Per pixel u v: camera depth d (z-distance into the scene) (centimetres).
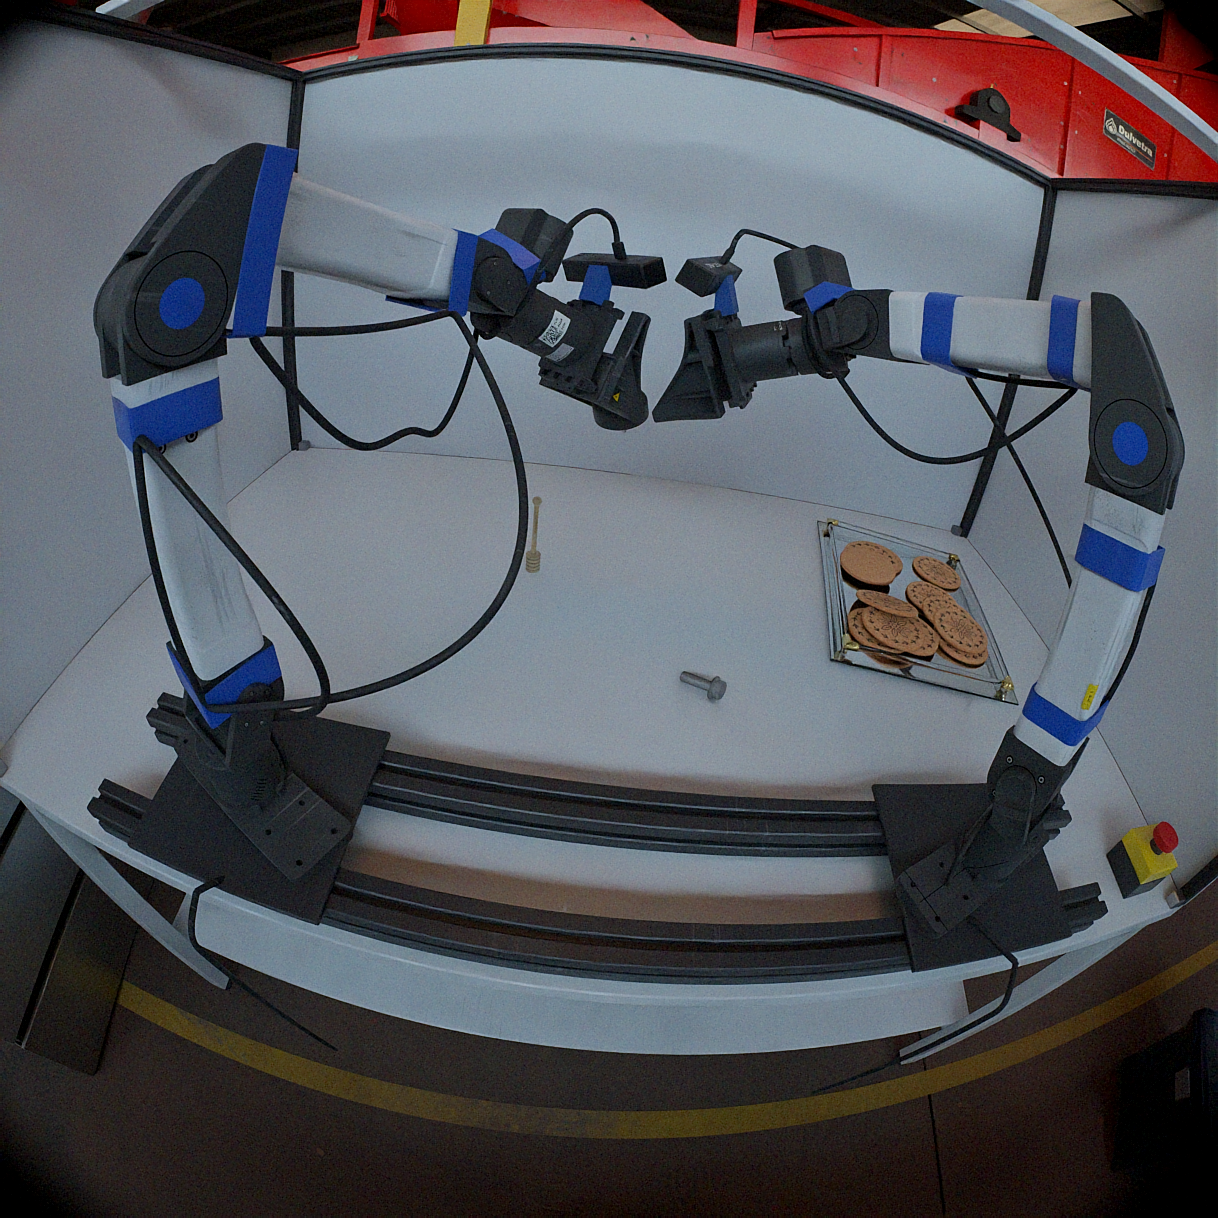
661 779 54.2
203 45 39.2
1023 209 69.1
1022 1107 62.7
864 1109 71.6
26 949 47.5
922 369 92.5
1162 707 49.3
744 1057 84.4
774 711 63.0
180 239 18.1
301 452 109.6
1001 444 35.8
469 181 80.4
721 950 36.8
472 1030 69.3
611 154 76.7
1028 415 85.9
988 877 37.6
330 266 28.8
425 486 99.6
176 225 17.5
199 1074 62.4
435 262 34.9
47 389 42.4
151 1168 42.0
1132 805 49.9
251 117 59.4
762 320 91.9
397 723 56.2
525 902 42.3
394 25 144.8
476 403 105.1
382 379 102.9
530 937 36.2
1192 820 39.1
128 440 22.3
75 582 53.8
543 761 54.7
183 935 69.4
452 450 110.9
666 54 63.3
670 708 62.2
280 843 37.1
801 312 49.3
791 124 69.7
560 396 103.5
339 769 45.1
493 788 47.5
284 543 80.9
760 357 50.0
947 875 38.3
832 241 81.6
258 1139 55.9
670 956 35.7
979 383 91.8
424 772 47.3
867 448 103.2
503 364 100.5
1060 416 75.9
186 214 17.6
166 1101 54.7
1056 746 31.3
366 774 45.2
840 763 57.1
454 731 56.4
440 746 54.6
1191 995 69.5
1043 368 28.3
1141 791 50.0
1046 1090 64.2
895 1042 83.6
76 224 37.2
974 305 31.7
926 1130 64.6
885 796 47.9
